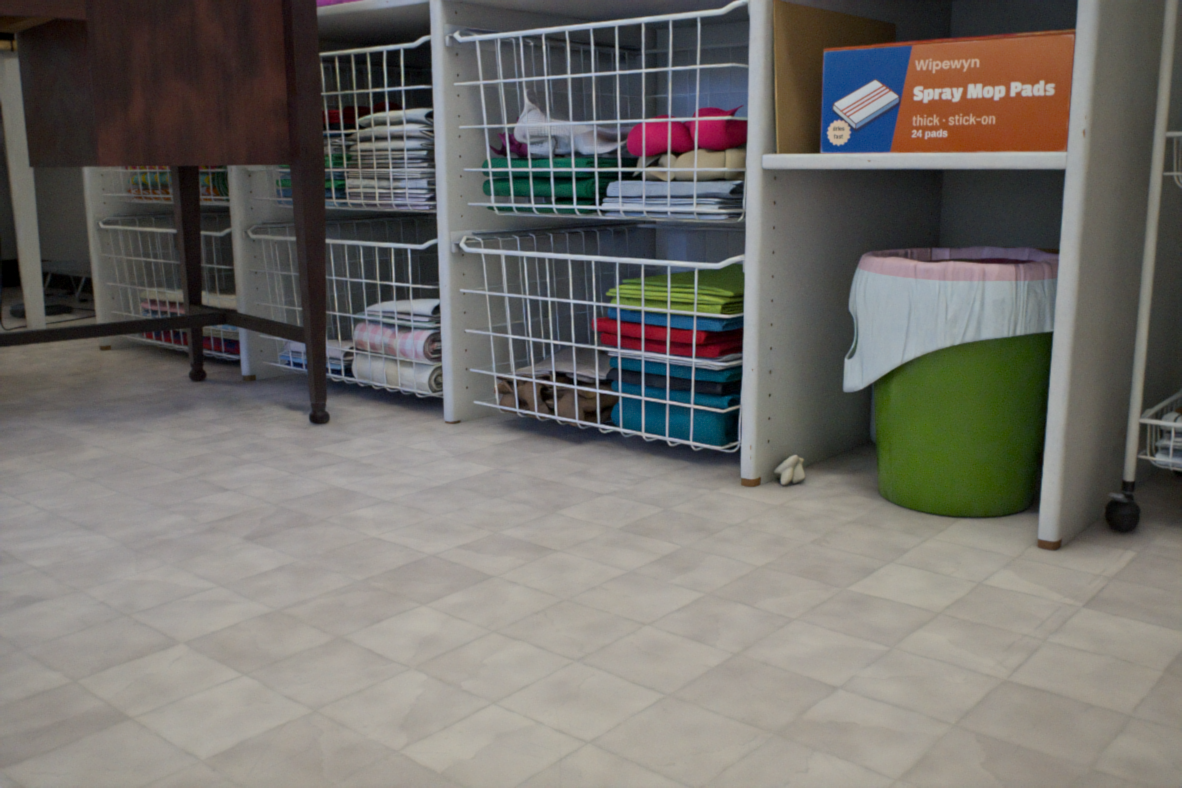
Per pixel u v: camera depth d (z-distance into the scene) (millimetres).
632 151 1657
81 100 1641
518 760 824
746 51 2050
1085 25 1148
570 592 1147
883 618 1076
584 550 1271
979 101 1257
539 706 906
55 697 925
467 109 1822
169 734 864
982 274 1280
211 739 856
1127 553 1249
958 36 1796
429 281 2609
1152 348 1468
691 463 1635
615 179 1709
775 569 1208
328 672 969
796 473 1520
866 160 1332
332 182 2015
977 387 1327
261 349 2287
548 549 1275
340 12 1909
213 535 1329
